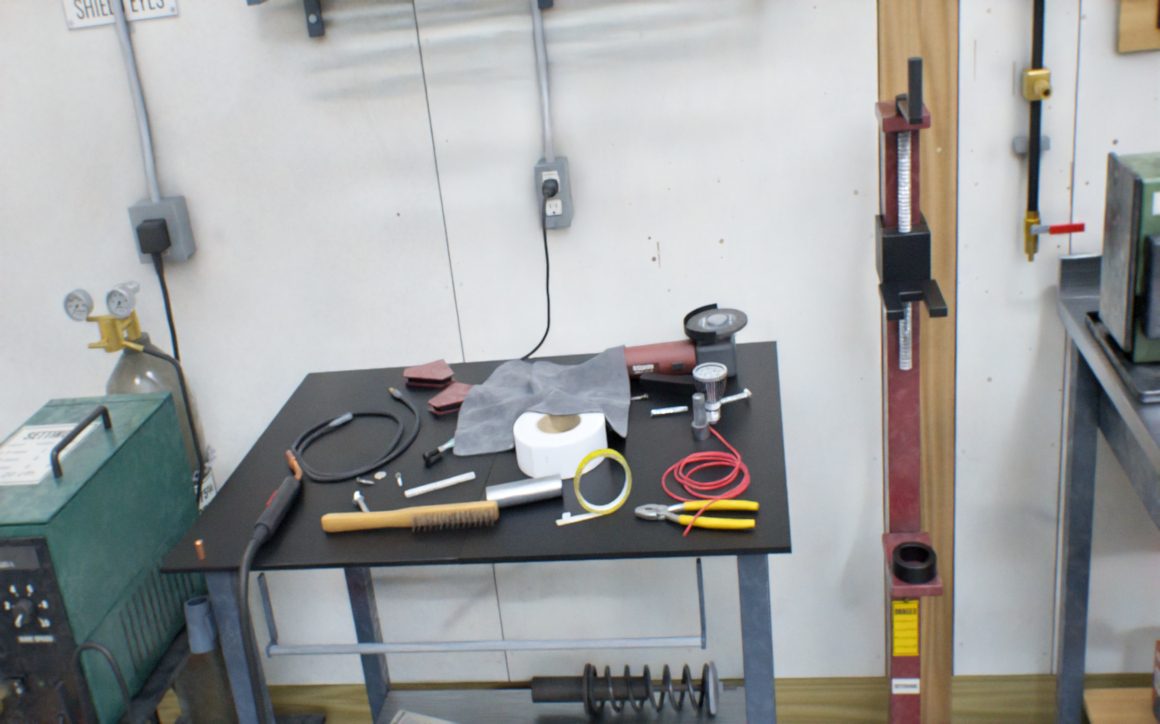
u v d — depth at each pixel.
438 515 1.749
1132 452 1.889
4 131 2.333
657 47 2.079
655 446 1.885
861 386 2.240
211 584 1.825
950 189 2.087
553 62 2.117
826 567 2.386
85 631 1.805
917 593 2.008
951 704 2.455
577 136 2.157
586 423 1.867
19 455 1.941
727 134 2.113
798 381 2.256
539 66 2.104
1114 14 1.945
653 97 2.111
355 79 2.185
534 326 2.302
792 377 2.255
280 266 2.342
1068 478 2.139
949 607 2.375
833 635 2.439
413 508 1.758
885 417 2.124
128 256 2.387
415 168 2.227
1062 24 1.963
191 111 2.257
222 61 2.213
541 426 1.909
